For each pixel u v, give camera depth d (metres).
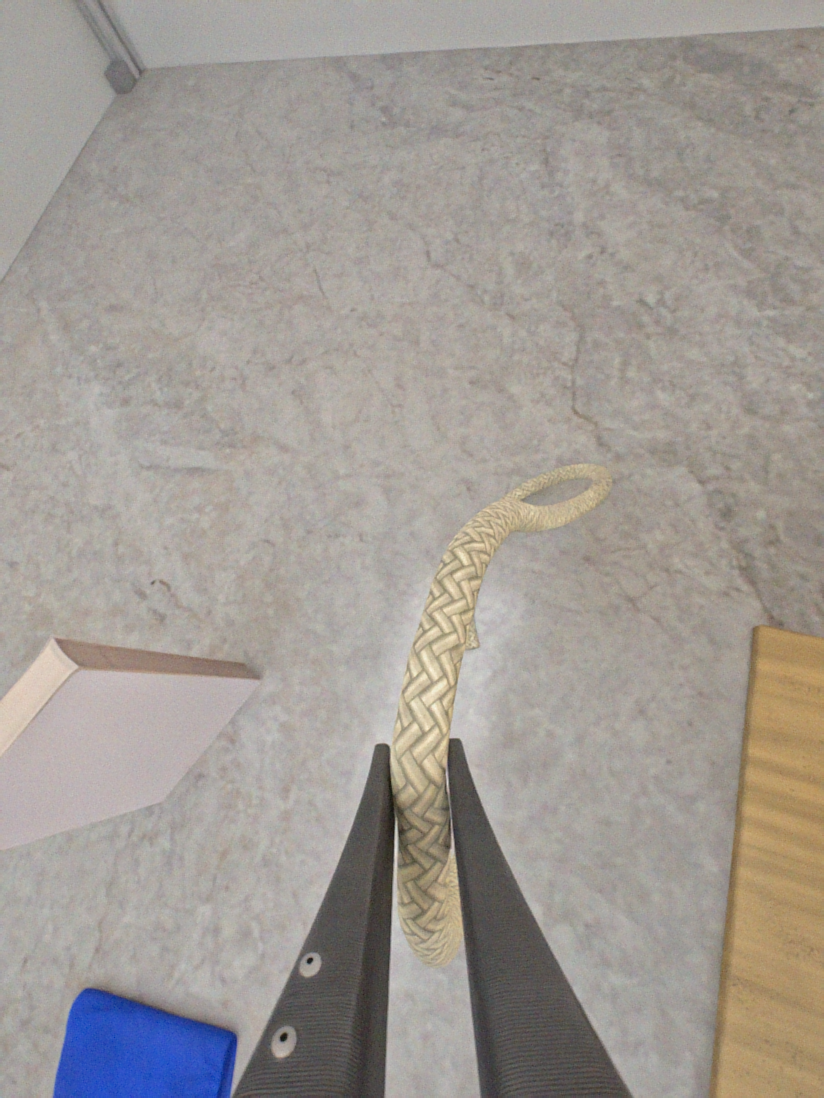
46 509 0.519
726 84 0.523
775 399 0.406
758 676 0.336
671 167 0.502
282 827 0.376
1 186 0.636
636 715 0.353
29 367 0.594
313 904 0.355
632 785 0.341
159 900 0.376
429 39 0.625
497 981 0.054
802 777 0.314
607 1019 0.304
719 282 0.450
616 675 0.364
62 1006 0.366
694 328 0.441
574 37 0.585
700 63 0.540
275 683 0.412
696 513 0.390
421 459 0.452
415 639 0.102
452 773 0.091
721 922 0.308
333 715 0.395
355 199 0.577
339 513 0.451
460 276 0.511
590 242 0.492
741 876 0.305
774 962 0.289
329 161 0.607
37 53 0.643
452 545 0.118
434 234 0.536
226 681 0.365
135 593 0.466
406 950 0.336
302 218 0.584
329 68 0.667
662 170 0.503
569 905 0.326
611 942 0.316
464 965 0.327
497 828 0.348
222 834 0.382
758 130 0.496
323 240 0.566
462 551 0.115
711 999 0.298
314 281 0.548
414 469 0.450
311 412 0.493
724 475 0.395
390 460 0.458
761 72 0.519
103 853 0.395
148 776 0.356
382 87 0.632
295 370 0.514
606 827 0.336
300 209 0.590
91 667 0.247
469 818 0.079
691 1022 0.297
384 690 0.393
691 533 0.386
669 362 0.435
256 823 0.380
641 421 0.423
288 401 0.503
